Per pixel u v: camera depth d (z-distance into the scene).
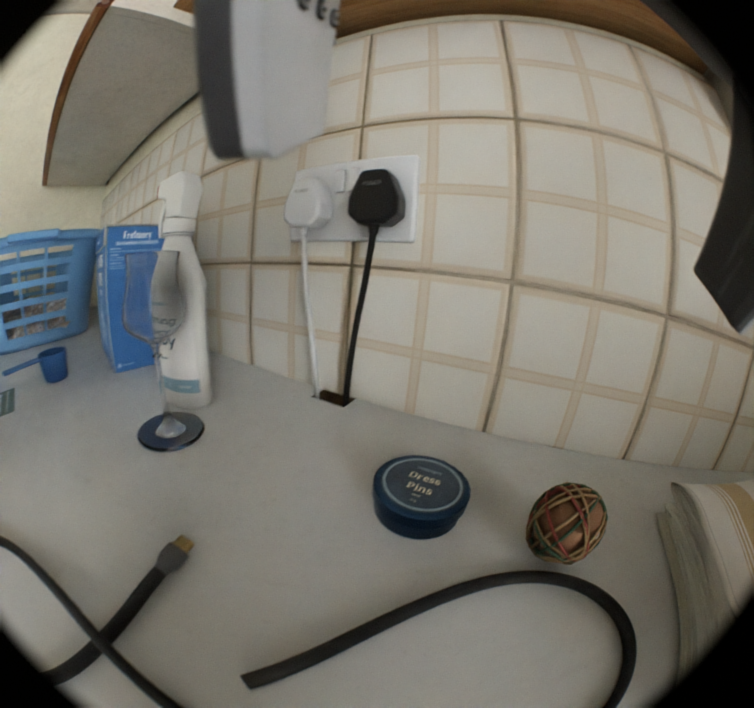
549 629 0.068
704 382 0.135
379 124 0.242
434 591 0.104
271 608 0.089
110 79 0.197
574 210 0.182
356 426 0.262
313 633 0.079
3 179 0.261
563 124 0.163
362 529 0.146
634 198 0.149
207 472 0.174
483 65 0.175
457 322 0.252
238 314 0.388
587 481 0.173
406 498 0.145
